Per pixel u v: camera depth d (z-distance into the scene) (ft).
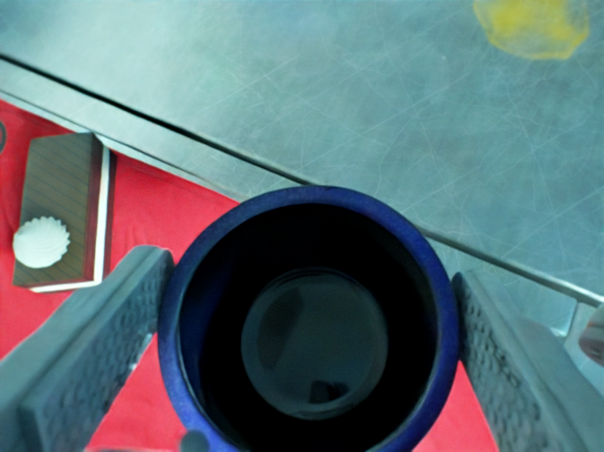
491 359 0.335
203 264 0.439
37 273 1.016
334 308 0.595
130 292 0.350
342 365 0.571
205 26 1.379
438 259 0.406
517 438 0.287
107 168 1.189
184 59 1.343
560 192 1.117
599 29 1.268
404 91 1.249
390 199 1.145
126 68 1.348
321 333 0.586
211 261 0.454
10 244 1.191
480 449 0.952
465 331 0.391
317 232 0.535
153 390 1.042
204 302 0.480
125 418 1.026
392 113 1.228
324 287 0.605
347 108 1.244
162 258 0.418
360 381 0.563
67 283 1.038
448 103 1.225
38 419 0.240
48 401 0.247
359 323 0.586
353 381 0.563
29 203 1.076
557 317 1.019
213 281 0.486
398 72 1.271
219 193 1.194
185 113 1.279
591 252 1.062
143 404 1.033
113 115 1.295
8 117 1.333
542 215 1.101
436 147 1.184
